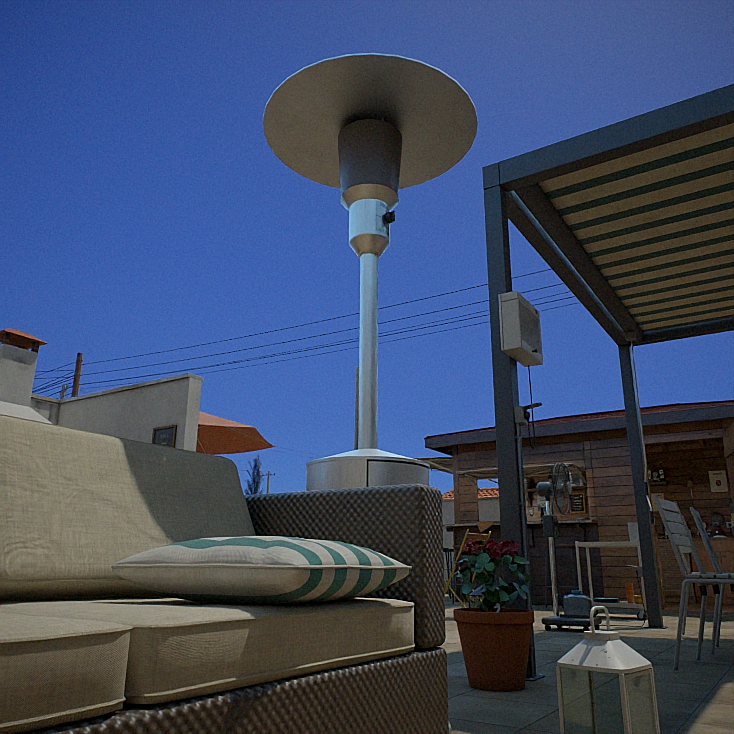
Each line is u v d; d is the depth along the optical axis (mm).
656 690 2672
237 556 1102
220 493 1658
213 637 929
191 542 1211
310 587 1078
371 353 2237
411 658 1357
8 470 1218
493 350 3397
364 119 2449
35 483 1246
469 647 2697
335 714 1121
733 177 3693
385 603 1331
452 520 13103
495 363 3372
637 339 6082
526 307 3377
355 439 6509
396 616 1338
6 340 6496
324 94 2321
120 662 803
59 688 733
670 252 4574
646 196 3889
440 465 11117
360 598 1383
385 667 1270
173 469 1568
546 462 9215
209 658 917
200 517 1551
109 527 1324
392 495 1537
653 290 5201
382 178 2360
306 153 2654
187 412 6069
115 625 812
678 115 3171
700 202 3948
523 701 2430
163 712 838
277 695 1011
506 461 3208
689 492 10342
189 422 6070
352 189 2364
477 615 2671
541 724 2075
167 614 921
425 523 1492
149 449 1547
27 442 1283
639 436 5938
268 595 1080
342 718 1135
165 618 895
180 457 1616
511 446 3213
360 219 2345
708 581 3149
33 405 6972
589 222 4187
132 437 6399
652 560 5624
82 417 6936
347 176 2390
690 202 3949
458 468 9922
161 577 1164
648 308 5562
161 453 1571
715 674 3091
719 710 2303
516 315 3243
